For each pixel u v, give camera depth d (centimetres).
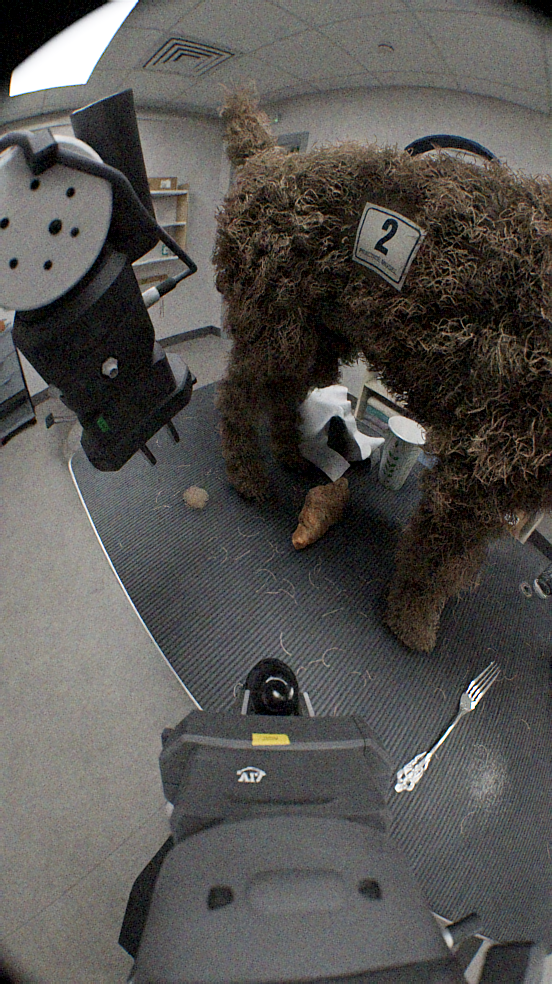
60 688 82.2
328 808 7.9
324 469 54.6
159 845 62.0
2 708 65.0
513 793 25.6
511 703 33.6
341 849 5.2
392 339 22.1
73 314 9.5
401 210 15.6
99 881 44.8
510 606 44.4
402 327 19.2
